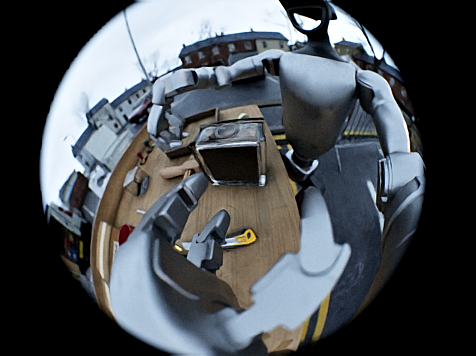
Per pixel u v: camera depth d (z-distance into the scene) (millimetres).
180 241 234
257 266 174
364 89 60
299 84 171
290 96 215
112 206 312
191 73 184
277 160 321
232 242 208
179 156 426
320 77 121
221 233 116
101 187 567
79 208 2007
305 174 358
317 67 114
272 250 188
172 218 63
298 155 353
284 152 489
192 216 272
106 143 729
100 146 650
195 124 566
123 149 787
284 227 211
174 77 166
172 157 426
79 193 2275
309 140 251
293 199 243
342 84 94
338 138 191
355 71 60
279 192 263
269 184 282
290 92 206
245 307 114
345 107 119
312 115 195
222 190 302
